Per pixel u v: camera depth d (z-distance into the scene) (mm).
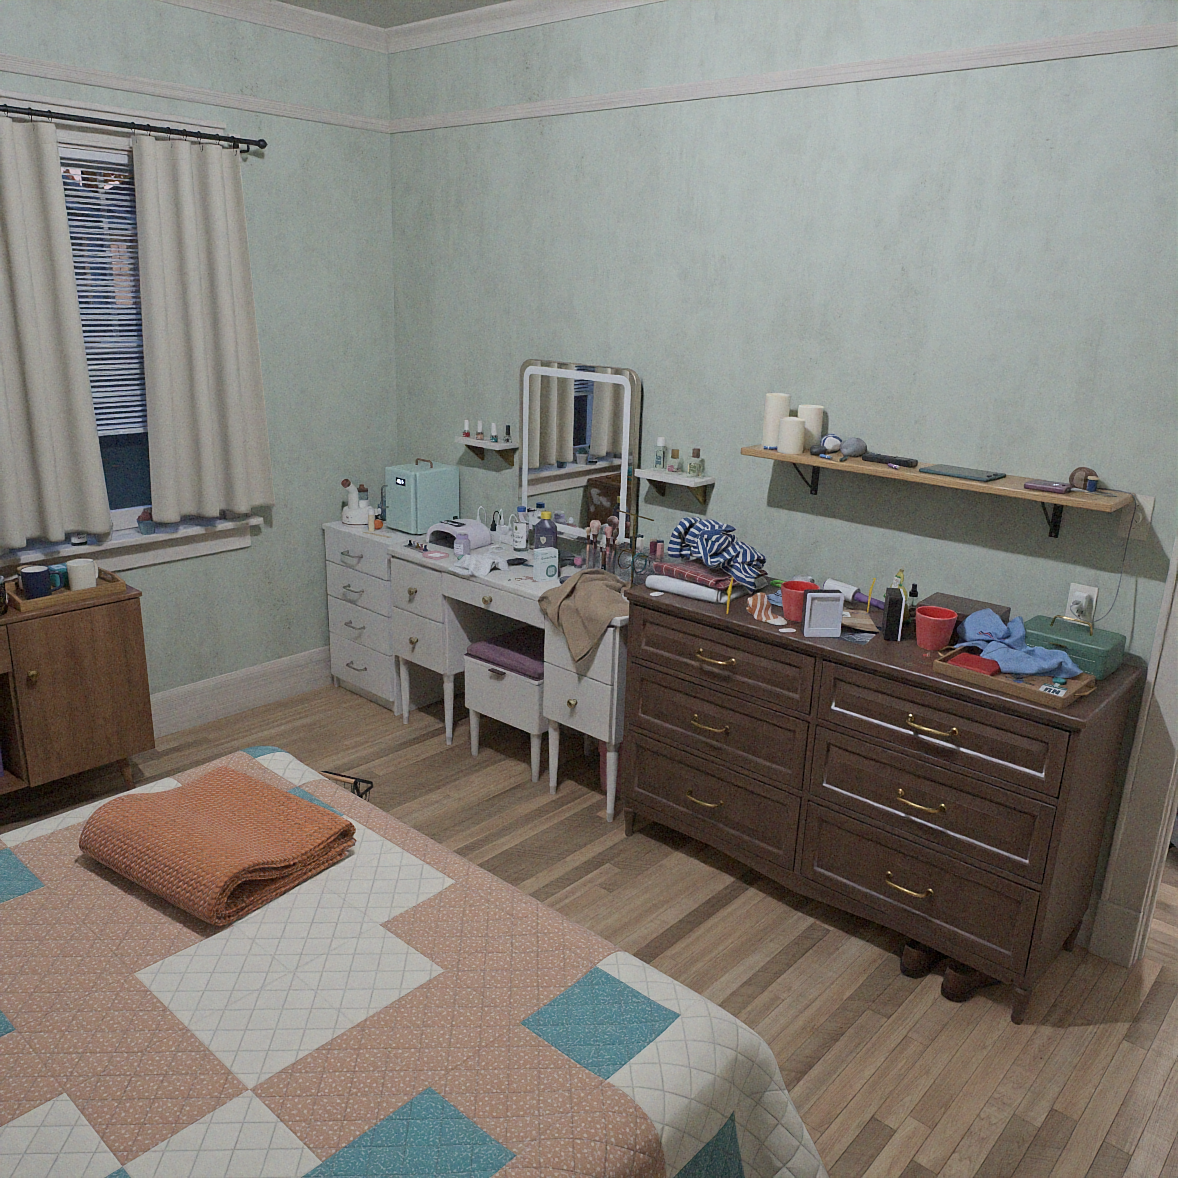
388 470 4111
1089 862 2681
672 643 3037
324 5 3646
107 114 3314
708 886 3086
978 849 2503
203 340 3575
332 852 2069
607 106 3378
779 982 2668
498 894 1992
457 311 4086
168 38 3422
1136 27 2331
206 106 3566
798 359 3105
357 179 4079
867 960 2769
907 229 2801
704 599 3011
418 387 4344
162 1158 1383
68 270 3198
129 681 3356
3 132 2979
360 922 1902
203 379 3605
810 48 2884
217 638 4057
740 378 3257
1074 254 2533
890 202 2818
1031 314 2629
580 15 3383
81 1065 1539
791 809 2862
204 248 3583
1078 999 2643
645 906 2975
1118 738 2611
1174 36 2293
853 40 2797
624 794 3305
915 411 2889
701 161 3194
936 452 2872
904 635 2774
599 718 3318
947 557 2912
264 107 3708
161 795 2158
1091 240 2501
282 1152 1398
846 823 2748
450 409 4233
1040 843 2394
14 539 3246
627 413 3515
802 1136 1667
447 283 4092
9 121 2984
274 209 3841
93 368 3485
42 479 3283
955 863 2553
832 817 2775
